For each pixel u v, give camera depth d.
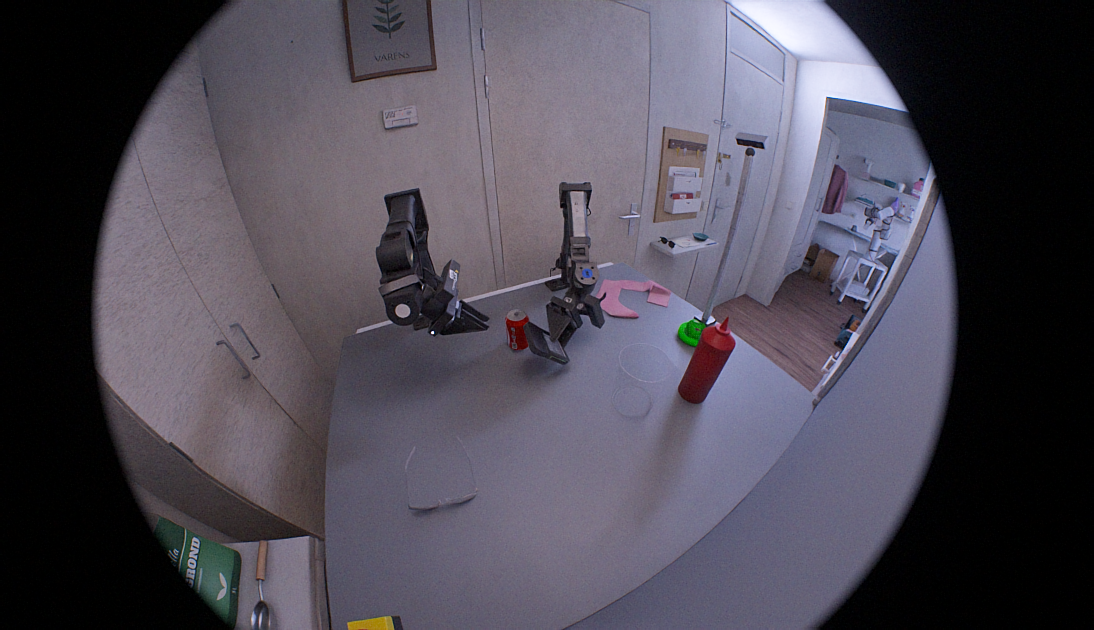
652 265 1.688
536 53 0.807
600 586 0.306
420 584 0.312
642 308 0.921
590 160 1.147
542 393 0.654
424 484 0.469
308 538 0.376
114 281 0.204
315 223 0.852
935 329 0.080
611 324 0.859
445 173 0.962
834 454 0.153
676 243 1.539
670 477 0.447
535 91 0.897
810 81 1.160
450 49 0.709
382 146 0.817
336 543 0.350
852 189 2.120
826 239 2.719
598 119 1.047
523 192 1.122
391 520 0.403
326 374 1.193
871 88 0.750
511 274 1.321
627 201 1.345
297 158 0.706
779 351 1.802
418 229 0.679
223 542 0.437
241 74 0.454
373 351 0.808
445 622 0.264
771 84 1.222
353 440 0.545
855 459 0.106
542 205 1.187
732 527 0.257
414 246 0.536
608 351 0.759
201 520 0.395
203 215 0.492
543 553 0.361
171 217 0.365
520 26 0.726
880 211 1.456
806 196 1.637
